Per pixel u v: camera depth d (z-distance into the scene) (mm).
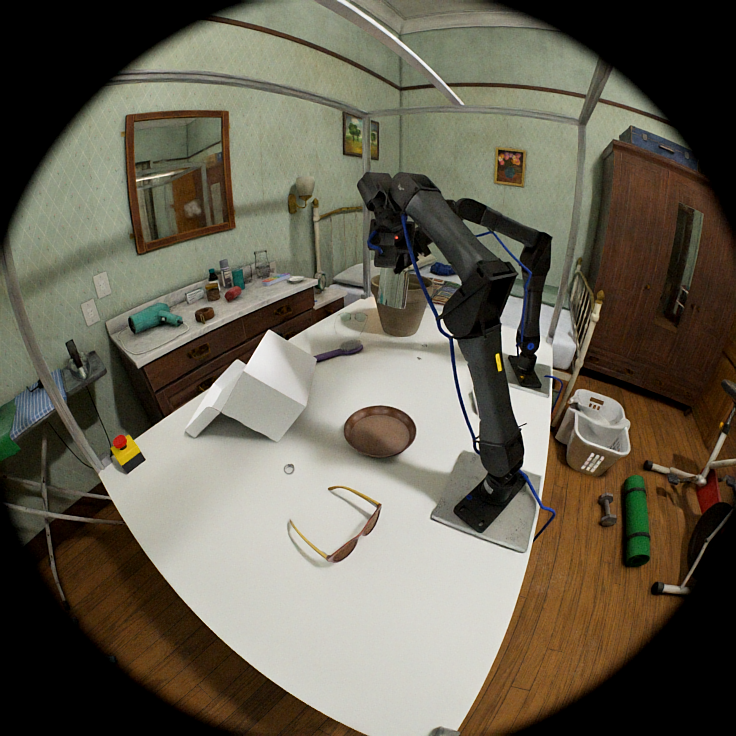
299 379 705
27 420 555
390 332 1184
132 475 574
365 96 1968
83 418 1052
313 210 2003
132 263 1111
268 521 523
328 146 1908
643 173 1236
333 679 280
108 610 707
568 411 1585
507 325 1716
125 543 1046
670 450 1479
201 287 1390
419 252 720
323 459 666
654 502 1171
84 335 988
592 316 1341
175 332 1064
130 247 1071
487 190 2490
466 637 332
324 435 732
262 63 1122
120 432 1265
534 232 676
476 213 675
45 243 673
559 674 583
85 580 781
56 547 851
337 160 2048
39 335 768
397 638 342
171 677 557
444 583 420
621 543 1029
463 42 1658
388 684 274
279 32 1032
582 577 944
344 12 289
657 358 1782
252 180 1523
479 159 2362
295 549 477
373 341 1156
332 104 875
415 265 484
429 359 1042
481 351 445
